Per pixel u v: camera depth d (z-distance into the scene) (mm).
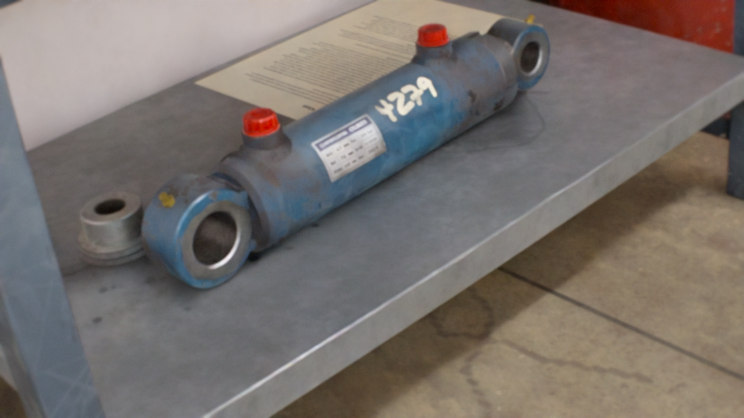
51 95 1070
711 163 1179
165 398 676
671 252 1041
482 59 918
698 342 919
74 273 814
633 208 1117
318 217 824
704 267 1013
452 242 798
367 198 866
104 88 1111
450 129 897
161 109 1056
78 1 1058
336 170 811
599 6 1259
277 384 692
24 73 1041
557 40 1103
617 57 1053
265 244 792
